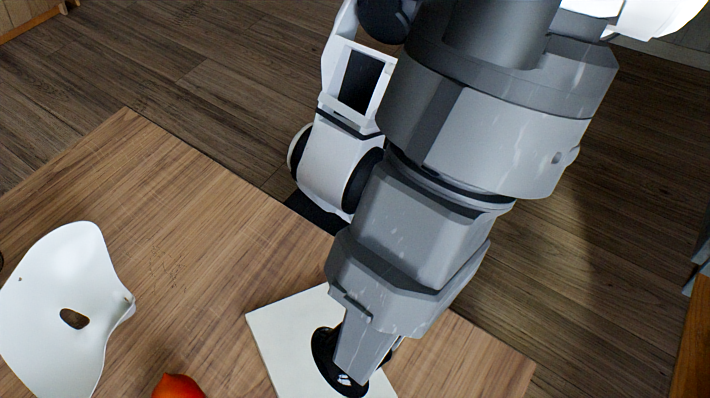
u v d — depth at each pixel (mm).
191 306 635
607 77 239
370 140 1037
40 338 606
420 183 272
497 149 243
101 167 810
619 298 1454
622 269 1513
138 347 606
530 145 241
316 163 1068
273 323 601
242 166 1896
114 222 733
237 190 755
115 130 868
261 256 676
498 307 1460
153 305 640
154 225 724
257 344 586
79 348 604
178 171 791
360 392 328
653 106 1956
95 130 872
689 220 1612
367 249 280
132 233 717
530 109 236
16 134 2122
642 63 2129
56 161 828
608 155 1808
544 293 1479
